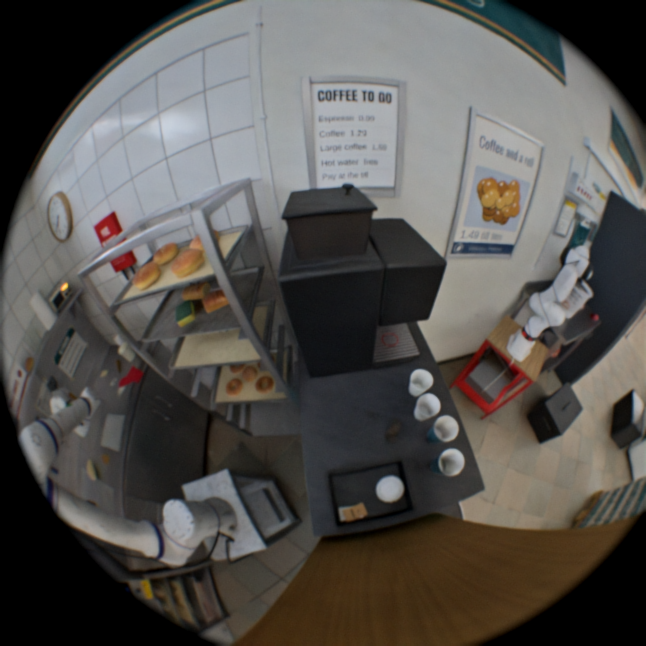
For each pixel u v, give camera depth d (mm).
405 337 891
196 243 505
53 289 322
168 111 280
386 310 587
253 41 190
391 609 72
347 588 141
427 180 680
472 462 543
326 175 625
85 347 642
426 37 218
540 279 1231
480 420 1436
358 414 711
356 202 431
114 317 381
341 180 647
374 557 263
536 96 299
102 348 817
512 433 1294
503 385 1391
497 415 1439
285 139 507
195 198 513
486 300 1286
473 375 1489
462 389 1535
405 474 516
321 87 387
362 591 128
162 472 666
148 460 607
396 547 299
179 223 280
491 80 318
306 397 760
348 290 511
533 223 853
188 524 306
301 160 573
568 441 1053
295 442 1403
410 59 310
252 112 407
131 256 589
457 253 958
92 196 316
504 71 258
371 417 701
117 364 786
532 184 670
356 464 583
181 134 371
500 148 555
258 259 818
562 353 1520
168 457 775
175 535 253
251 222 697
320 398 757
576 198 681
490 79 315
